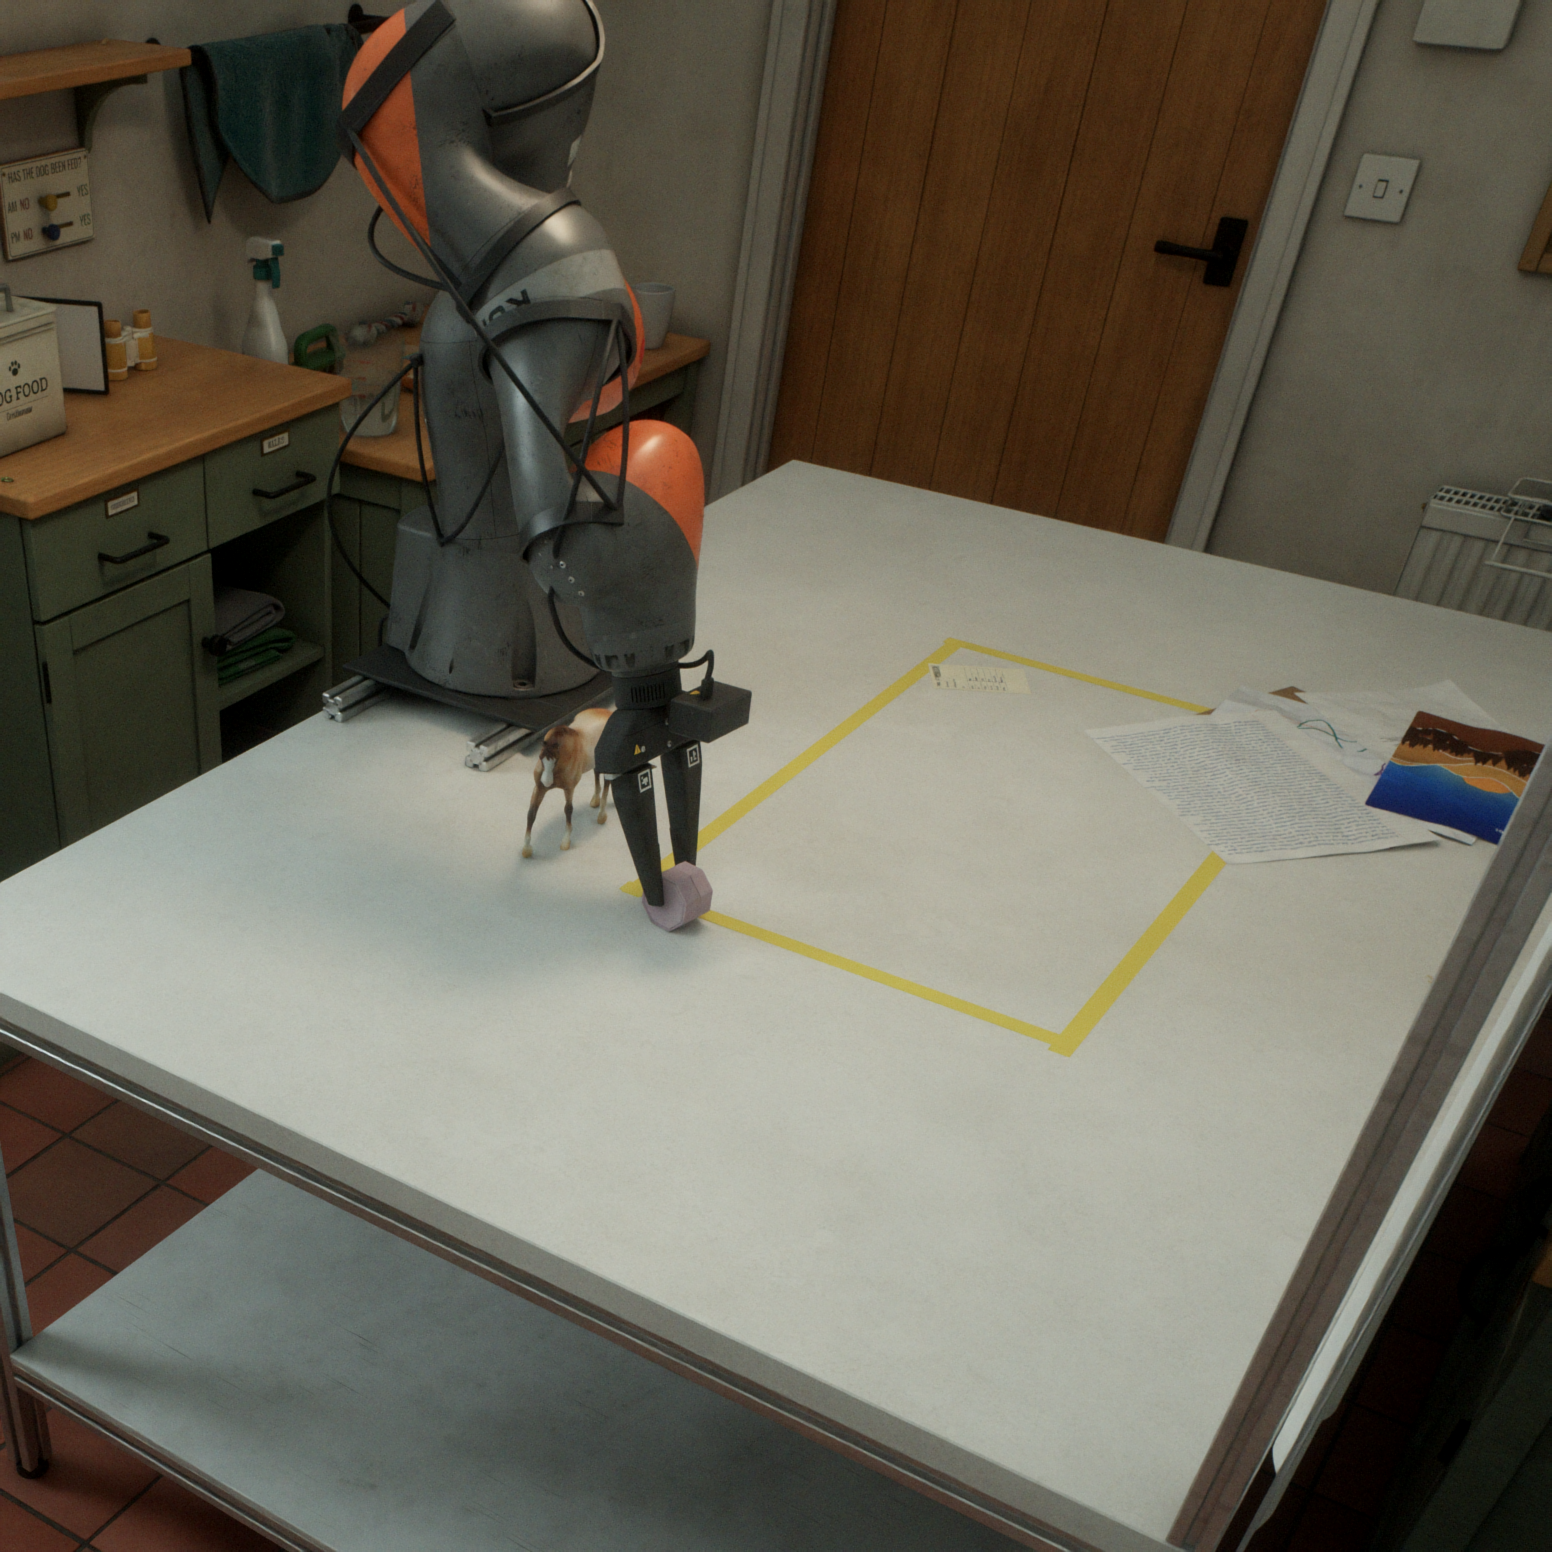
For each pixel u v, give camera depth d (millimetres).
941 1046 1656
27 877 1867
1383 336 2910
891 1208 1479
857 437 3557
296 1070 1615
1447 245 2799
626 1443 2038
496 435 1994
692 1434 2050
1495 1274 2438
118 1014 1679
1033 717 2187
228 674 3072
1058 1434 1290
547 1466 2010
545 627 2093
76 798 2803
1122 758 2105
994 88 3098
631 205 3501
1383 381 2943
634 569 1588
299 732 2131
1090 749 2123
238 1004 1694
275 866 1891
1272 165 2928
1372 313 2902
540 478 1564
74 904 1827
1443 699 2238
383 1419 2061
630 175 3471
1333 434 3025
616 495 1561
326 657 3215
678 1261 1426
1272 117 2894
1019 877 1893
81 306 2723
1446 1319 2554
